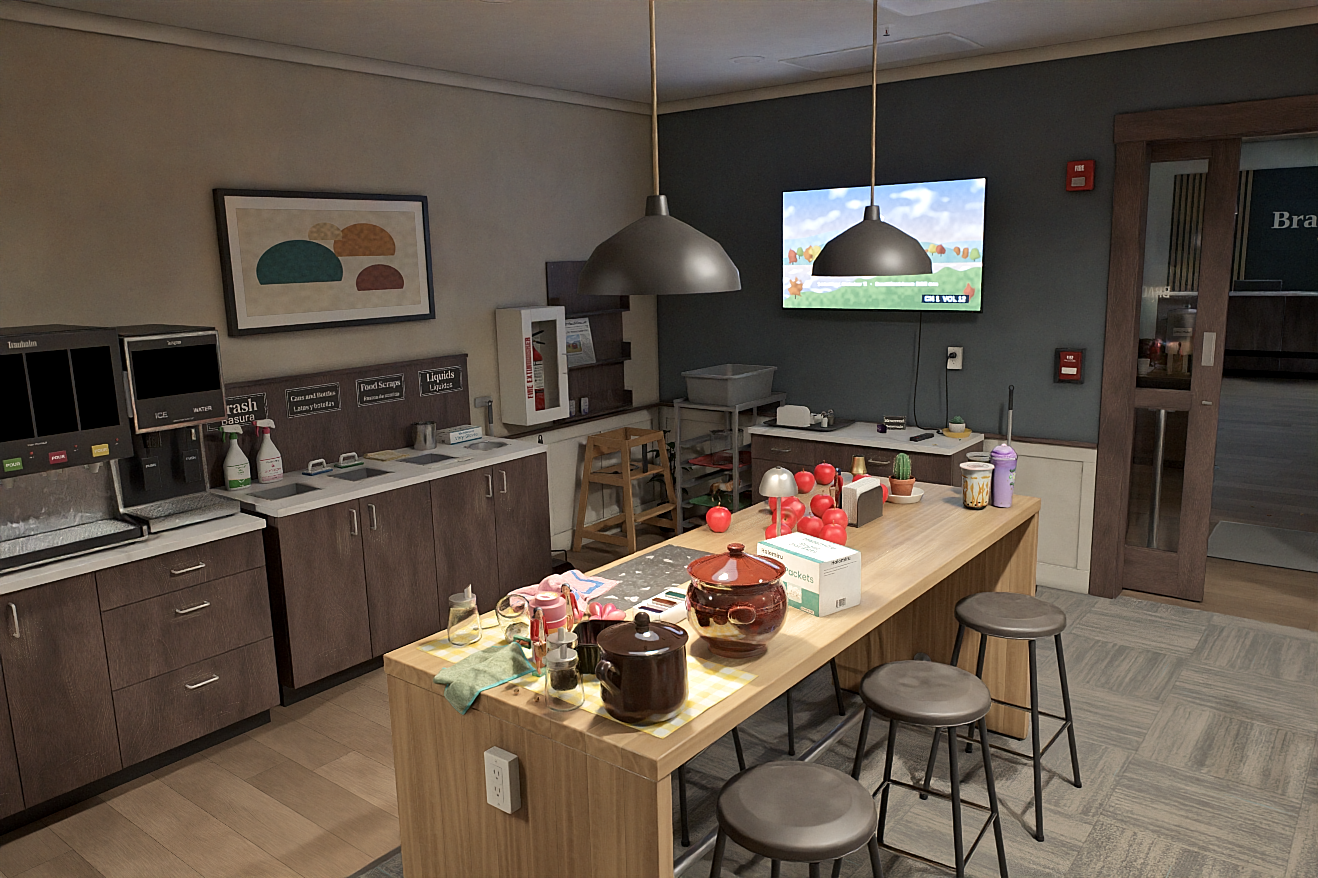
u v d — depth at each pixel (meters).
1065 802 3.160
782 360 5.941
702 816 3.137
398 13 3.759
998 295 5.060
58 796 3.261
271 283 4.271
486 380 5.353
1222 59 4.281
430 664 2.146
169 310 3.963
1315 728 3.590
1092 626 4.595
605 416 6.128
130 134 3.780
